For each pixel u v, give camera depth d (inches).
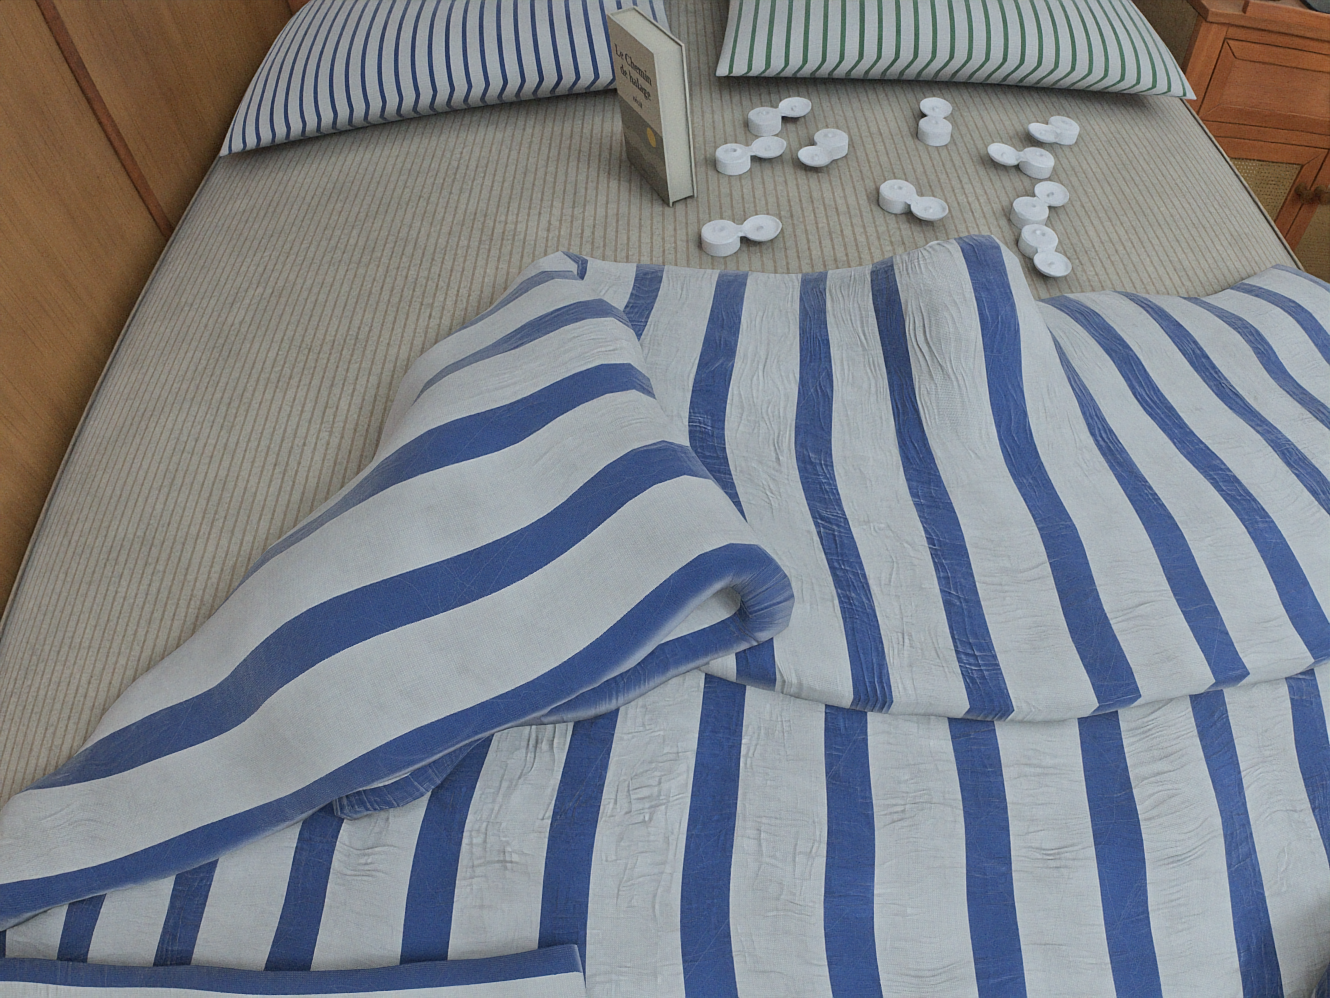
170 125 37.32
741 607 20.59
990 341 23.67
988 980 17.45
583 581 19.87
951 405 23.82
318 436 28.68
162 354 32.06
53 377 29.89
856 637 21.22
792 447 24.51
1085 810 19.14
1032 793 19.67
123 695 21.63
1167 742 19.71
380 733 18.18
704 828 19.91
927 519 22.97
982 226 32.55
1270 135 43.49
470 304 31.75
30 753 22.66
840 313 26.65
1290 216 48.57
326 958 18.30
